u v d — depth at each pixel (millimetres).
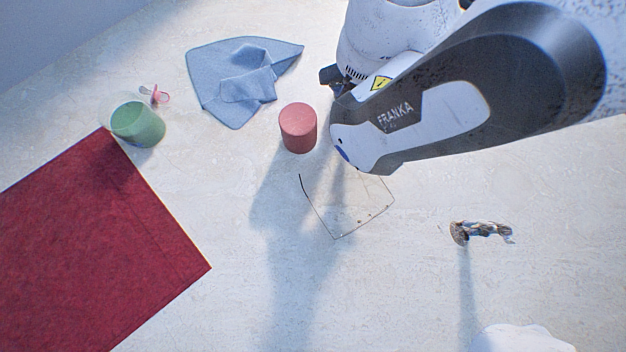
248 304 487
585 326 477
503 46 108
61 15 609
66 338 466
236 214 539
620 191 556
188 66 652
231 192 553
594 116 112
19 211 536
